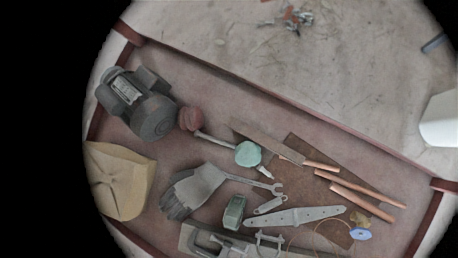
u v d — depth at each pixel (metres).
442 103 0.596
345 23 0.719
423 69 0.706
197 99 0.495
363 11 0.723
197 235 0.434
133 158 0.420
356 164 0.483
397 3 0.728
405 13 0.725
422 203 0.474
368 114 0.693
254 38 0.714
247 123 0.490
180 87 0.497
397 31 0.718
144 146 0.486
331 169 0.464
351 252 0.466
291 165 0.479
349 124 0.691
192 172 0.465
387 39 0.715
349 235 0.466
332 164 0.479
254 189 0.475
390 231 0.470
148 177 0.452
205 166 0.466
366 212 0.470
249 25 0.718
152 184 0.479
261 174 0.481
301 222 0.466
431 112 0.639
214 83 0.498
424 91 0.700
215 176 0.462
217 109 0.493
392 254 0.465
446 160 0.680
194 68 0.501
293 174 0.477
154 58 0.504
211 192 0.463
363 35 0.715
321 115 0.452
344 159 0.484
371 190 0.467
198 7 0.725
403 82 0.702
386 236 0.469
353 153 0.485
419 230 0.460
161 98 0.395
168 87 0.444
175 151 0.485
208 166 0.465
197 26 0.719
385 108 0.695
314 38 0.714
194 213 0.474
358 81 0.702
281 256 0.430
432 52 0.712
